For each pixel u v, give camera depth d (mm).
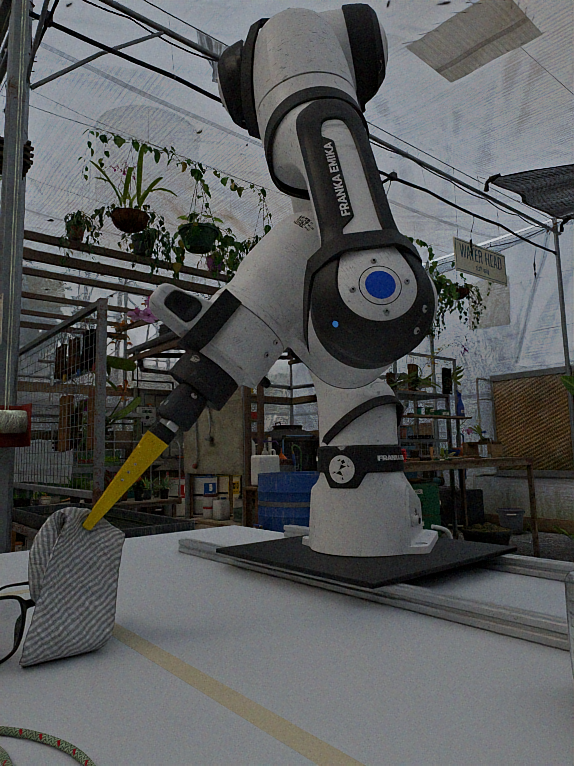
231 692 365
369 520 699
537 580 655
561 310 5928
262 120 567
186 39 3080
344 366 471
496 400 6523
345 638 466
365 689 366
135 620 530
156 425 479
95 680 390
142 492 4593
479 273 4913
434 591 536
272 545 787
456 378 4914
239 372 505
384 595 570
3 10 1917
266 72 560
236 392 5553
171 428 459
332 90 528
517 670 392
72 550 463
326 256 429
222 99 698
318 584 642
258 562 734
